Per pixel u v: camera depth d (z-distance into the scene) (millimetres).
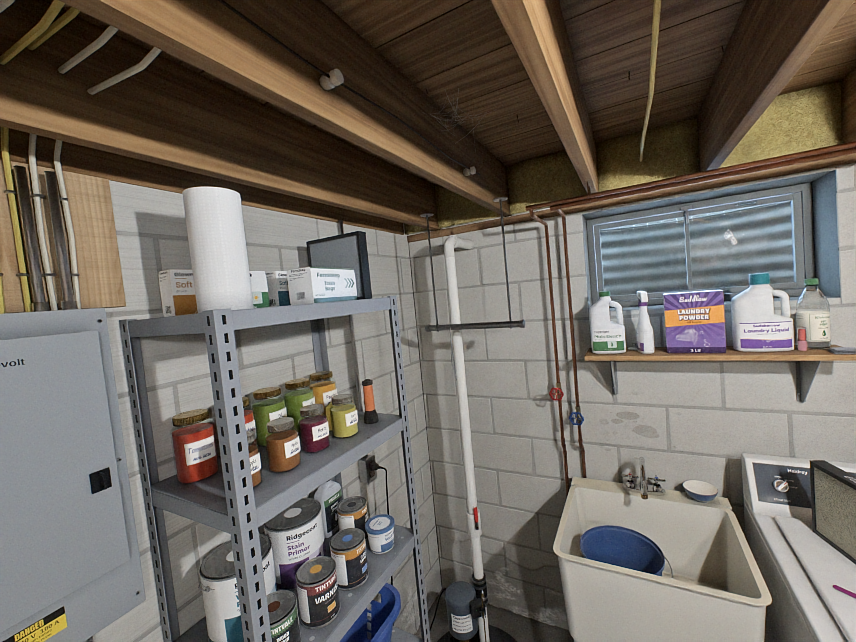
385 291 1935
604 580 1236
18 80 639
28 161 795
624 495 1621
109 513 802
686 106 1354
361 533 1157
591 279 1905
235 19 561
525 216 1823
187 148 881
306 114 702
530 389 1904
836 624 900
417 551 1331
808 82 1259
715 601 1091
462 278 2028
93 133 725
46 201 810
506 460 2002
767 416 1466
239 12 539
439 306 2109
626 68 1071
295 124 1179
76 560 751
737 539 1299
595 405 1764
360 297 1278
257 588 781
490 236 1932
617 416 1722
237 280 853
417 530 1340
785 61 672
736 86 949
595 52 982
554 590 1943
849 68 1191
